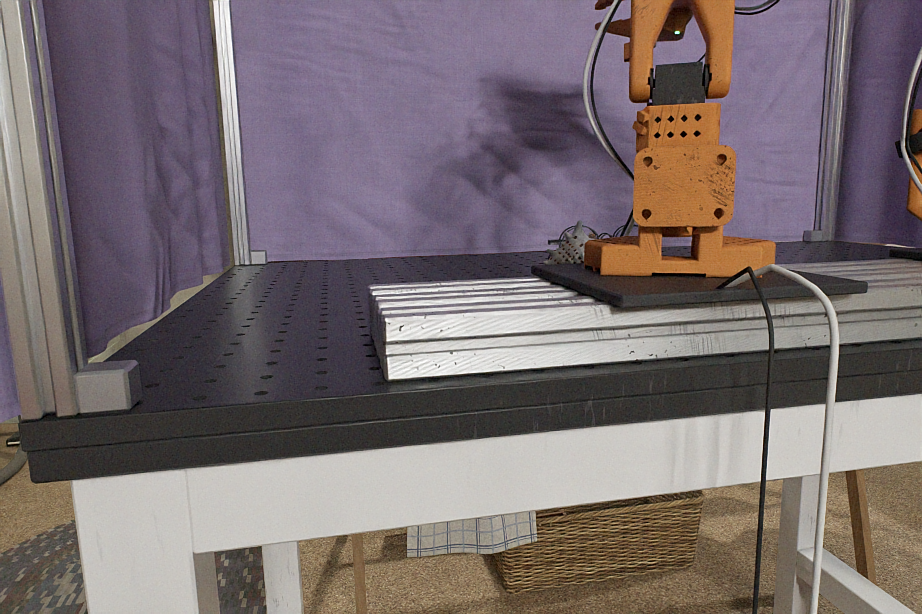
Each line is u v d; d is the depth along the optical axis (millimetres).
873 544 1430
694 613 1210
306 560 1414
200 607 290
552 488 311
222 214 793
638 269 356
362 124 839
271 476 281
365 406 273
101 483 266
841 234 979
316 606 1254
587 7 883
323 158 834
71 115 336
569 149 910
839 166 977
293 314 462
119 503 269
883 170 912
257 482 280
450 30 840
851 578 947
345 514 291
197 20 696
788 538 1045
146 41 515
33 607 1264
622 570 1319
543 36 878
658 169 336
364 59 828
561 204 920
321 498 287
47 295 241
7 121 233
